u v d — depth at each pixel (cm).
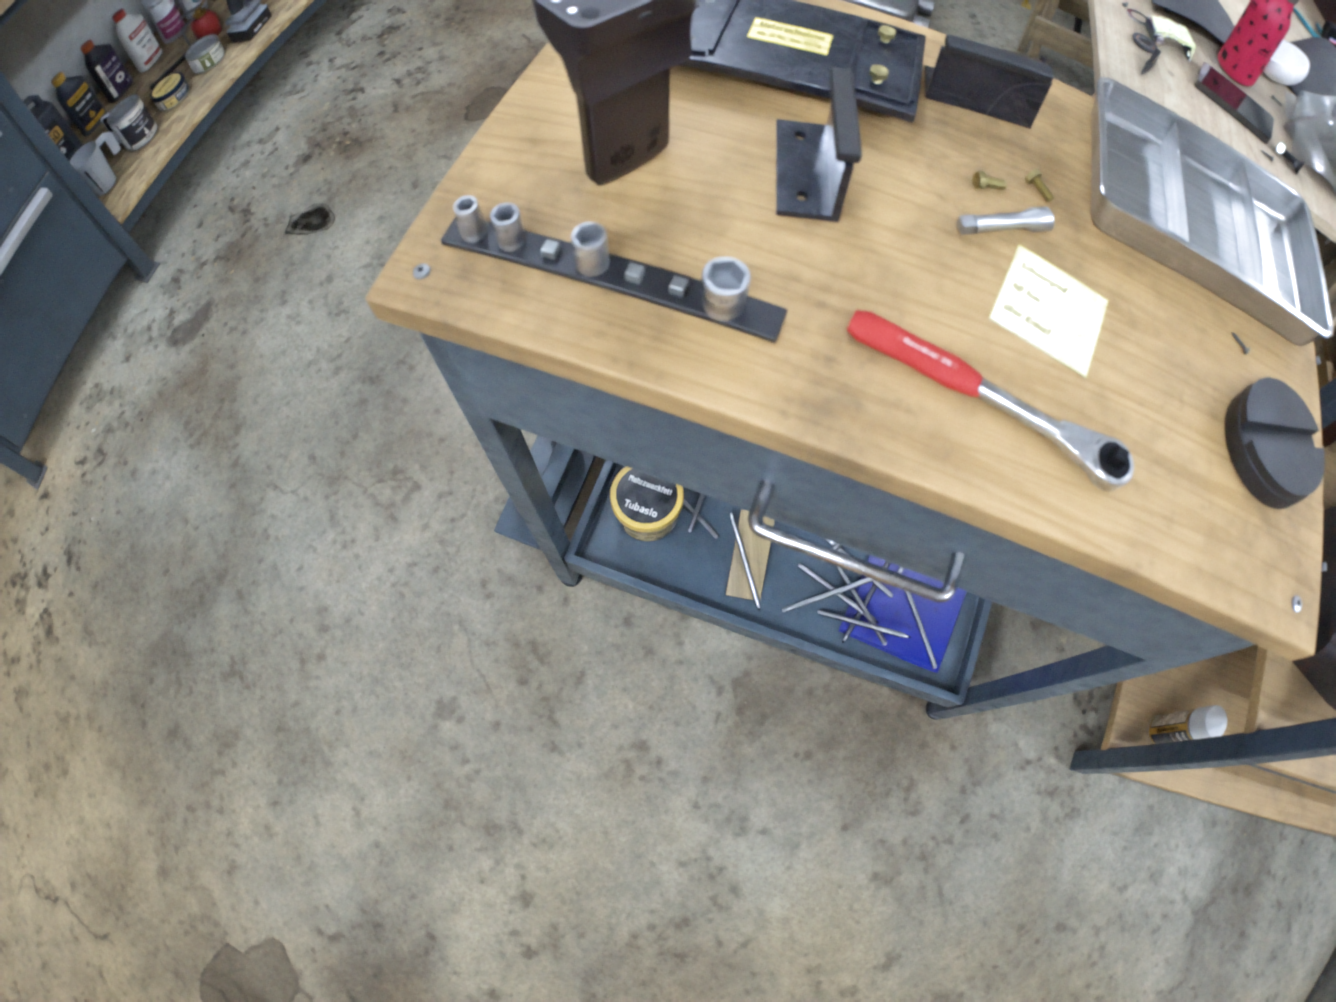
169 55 150.7
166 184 158.4
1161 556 40.4
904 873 111.2
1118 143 50.8
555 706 120.2
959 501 41.8
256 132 162.0
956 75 48.3
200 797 114.1
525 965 107.1
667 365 44.1
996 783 115.2
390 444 133.9
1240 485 41.8
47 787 112.5
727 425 44.6
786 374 43.9
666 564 111.6
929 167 49.2
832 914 109.5
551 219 47.5
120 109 128.9
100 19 136.0
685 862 112.6
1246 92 66.0
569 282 46.0
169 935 105.2
